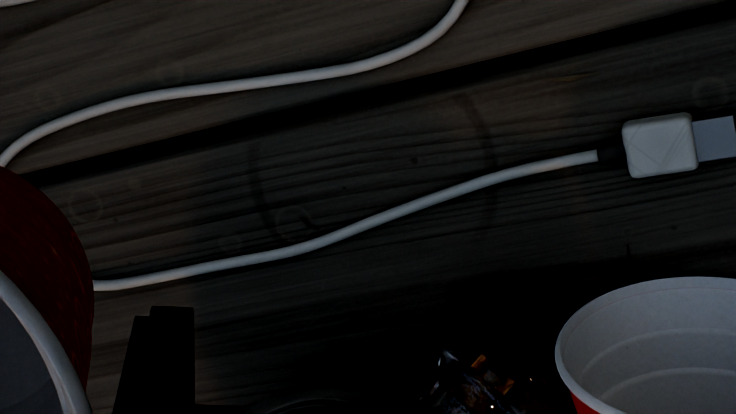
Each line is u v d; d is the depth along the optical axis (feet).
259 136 1.672
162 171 1.708
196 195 1.707
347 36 1.610
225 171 1.690
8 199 0.852
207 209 1.709
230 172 1.689
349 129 1.641
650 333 1.598
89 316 0.882
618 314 1.582
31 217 0.856
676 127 1.528
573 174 1.598
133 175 1.718
